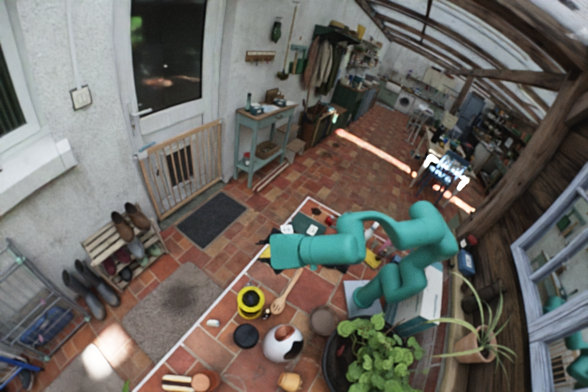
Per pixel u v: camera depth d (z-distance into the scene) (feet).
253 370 2.161
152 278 4.390
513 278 1.666
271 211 7.000
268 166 8.796
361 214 1.712
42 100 1.498
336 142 11.998
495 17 2.717
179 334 3.652
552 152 1.530
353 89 11.841
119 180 3.558
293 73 7.025
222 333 2.433
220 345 2.306
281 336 2.095
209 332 2.395
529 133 10.318
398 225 1.686
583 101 0.879
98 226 3.424
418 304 2.234
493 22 2.836
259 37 4.883
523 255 1.581
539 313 0.989
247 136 7.193
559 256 1.011
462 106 20.108
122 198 3.810
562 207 1.171
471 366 1.472
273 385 2.060
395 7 6.742
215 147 6.535
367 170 10.439
